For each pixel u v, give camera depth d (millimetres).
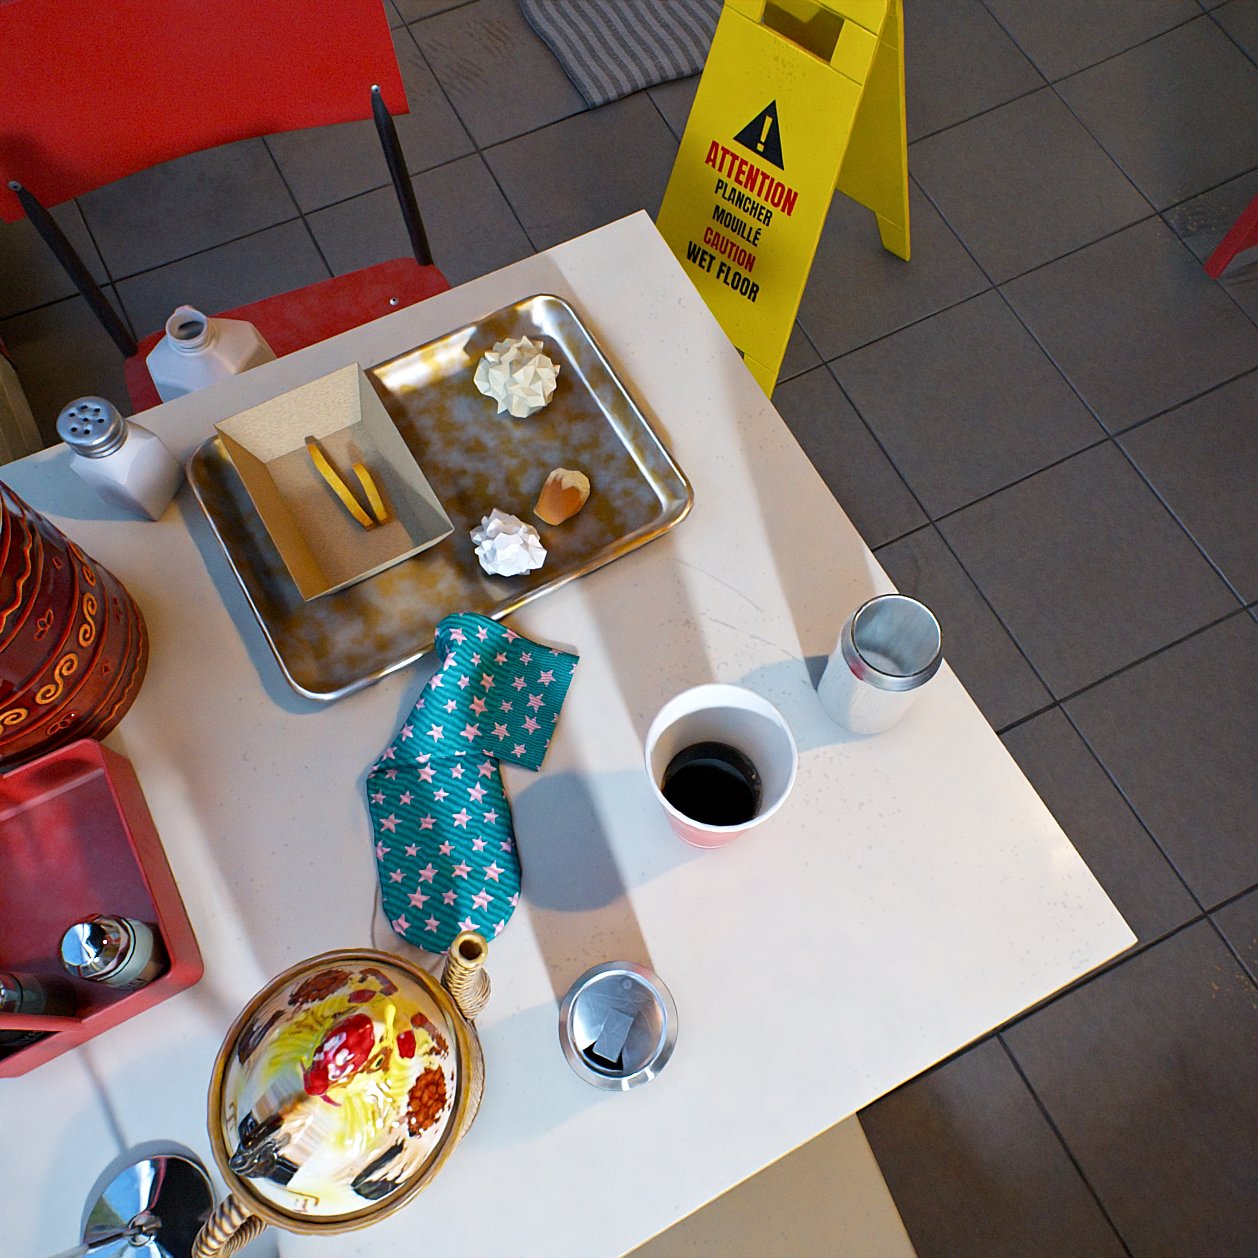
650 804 749
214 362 1054
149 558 815
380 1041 503
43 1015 613
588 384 875
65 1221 656
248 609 801
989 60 2020
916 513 1675
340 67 1057
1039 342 1794
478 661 762
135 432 776
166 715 770
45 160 1030
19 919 715
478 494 838
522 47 2024
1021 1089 1372
